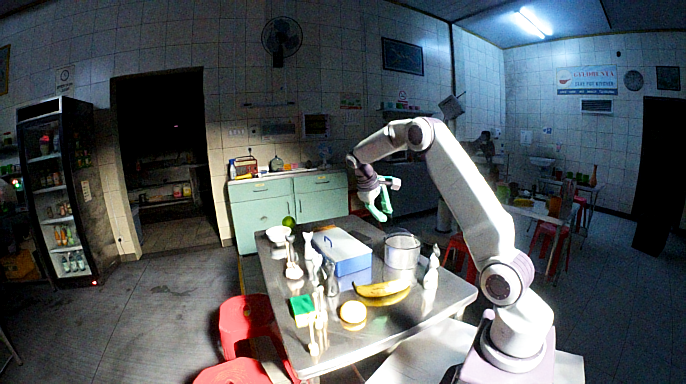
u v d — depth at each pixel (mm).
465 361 328
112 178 1964
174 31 1940
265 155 2716
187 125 4541
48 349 770
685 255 1199
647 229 1567
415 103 3503
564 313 1244
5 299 937
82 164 1542
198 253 2504
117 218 2055
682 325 590
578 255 1926
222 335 905
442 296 660
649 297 1003
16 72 1056
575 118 3281
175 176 4149
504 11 2710
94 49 1552
